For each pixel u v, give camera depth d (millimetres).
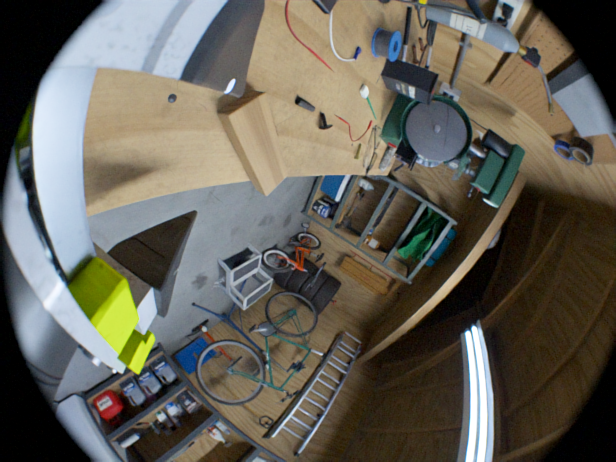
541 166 537
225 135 123
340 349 2480
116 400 526
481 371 645
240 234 1645
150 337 59
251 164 145
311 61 134
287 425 1351
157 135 77
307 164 254
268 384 1327
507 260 1585
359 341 2570
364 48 170
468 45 260
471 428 383
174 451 478
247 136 123
